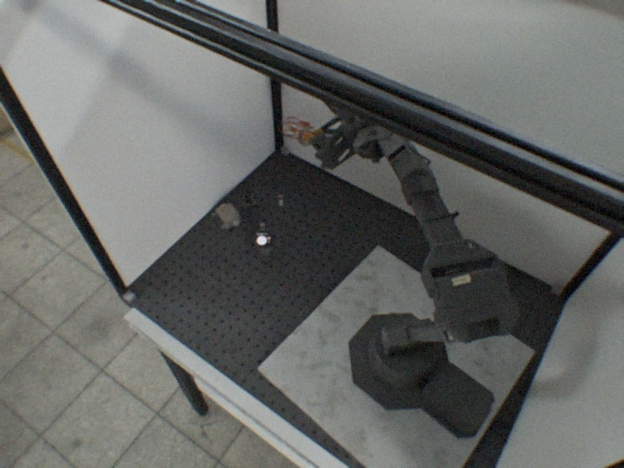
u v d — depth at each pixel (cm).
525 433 81.8
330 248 118.7
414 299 108.7
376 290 110.0
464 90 92.4
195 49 93.7
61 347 196.0
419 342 90.3
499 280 60.7
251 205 126.7
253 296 110.3
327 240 120.2
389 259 115.2
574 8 72.0
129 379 188.5
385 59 98.3
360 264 114.2
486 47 84.1
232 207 122.4
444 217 67.9
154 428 177.5
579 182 22.7
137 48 82.1
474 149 24.8
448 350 101.4
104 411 180.9
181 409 181.8
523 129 90.5
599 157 85.3
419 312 106.7
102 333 200.1
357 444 89.8
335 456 89.9
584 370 69.2
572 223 98.0
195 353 101.8
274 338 104.1
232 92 109.9
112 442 174.2
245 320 106.6
